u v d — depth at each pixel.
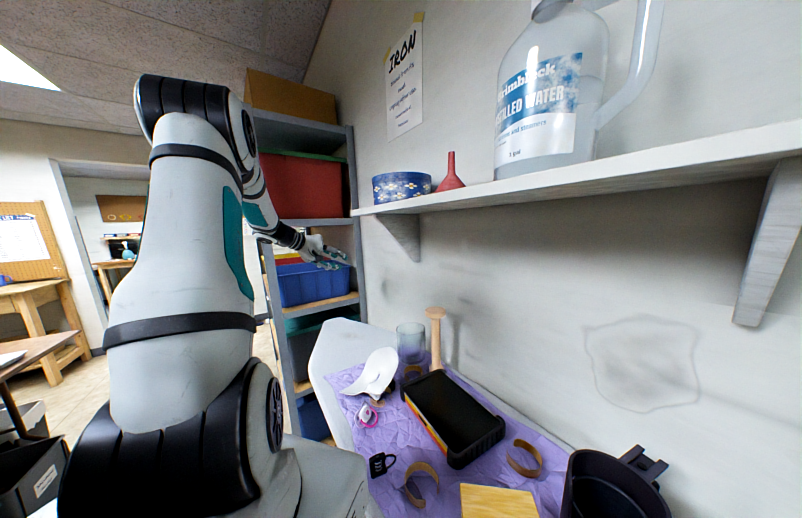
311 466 0.277
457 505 0.360
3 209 2.101
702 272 0.304
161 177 0.221
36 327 1.986
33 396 1.962
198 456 0.161
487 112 0.524
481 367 0.649
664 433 0.356
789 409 0.266
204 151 0.242
